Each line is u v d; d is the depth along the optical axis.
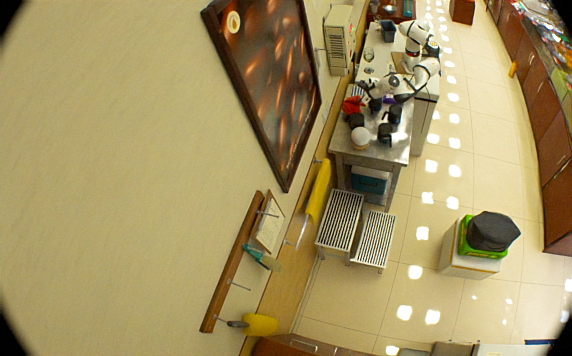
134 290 0.456
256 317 0.879
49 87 0.247
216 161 0.661
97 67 0.311
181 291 0.605
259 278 1.075
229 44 0.582
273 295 1.296
